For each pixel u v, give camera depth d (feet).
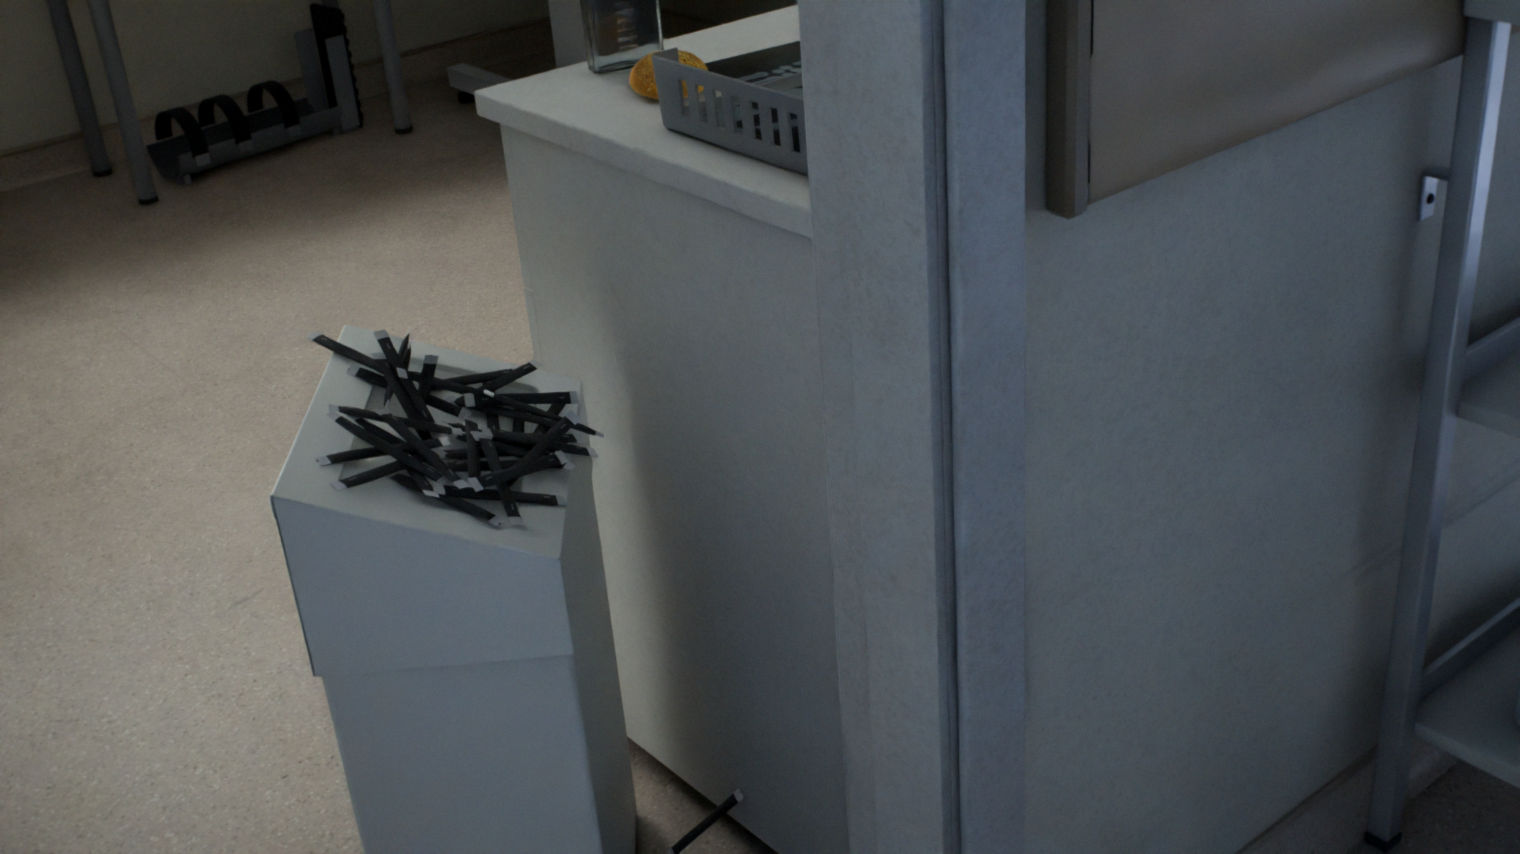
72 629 7.255
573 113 5.035
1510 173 4.932
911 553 3.837
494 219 11.432
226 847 5.950
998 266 3.526
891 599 3.964
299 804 6.133
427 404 4.806
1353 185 4.398
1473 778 5.870
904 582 3.899
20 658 7.082
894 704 4.112
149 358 9.737
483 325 9.863
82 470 8.554
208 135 12.927
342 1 13.911
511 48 15.064
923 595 3.859
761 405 4.731
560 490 4.586
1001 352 3.625
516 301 10.151
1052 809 4.443
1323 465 4.780
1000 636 3.964
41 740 6.569
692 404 5.018
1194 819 4.973
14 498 8.335
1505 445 5.520
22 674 6.977
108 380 9.503
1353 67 4.075
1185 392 4.206
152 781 6.302
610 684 5.395
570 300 5.375
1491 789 5.815
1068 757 4.410
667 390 5.103
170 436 8.833
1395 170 4.509
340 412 4.526
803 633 4.987
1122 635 4.386
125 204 12.178
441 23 14.553
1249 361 4.351
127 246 11.404
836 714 5.004
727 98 4.535
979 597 3.861
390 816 4.656
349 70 13.211
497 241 11.061
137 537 7.920
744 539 5.060
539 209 5.323
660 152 4.661
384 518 4.217
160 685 6.847
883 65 3.333
